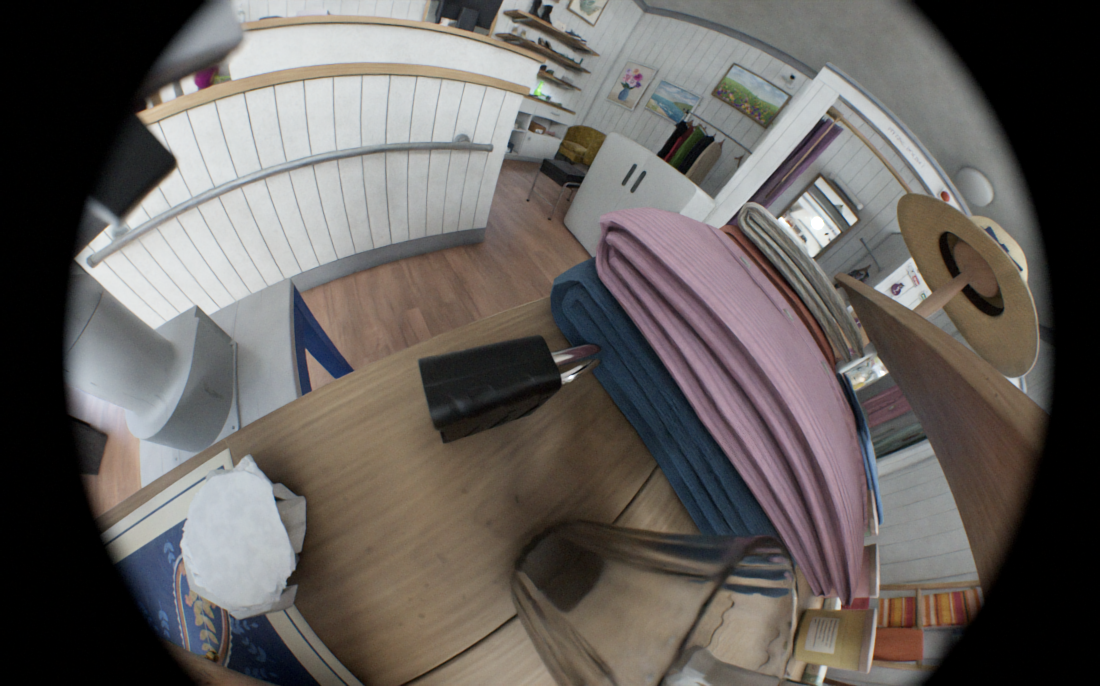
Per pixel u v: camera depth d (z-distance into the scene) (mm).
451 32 290
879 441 699
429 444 101
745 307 83
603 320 144
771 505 77
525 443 121
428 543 76
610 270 120
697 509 126
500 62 474
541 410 135
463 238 1221
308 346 278
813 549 57
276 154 269
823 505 57
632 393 139
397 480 85
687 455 117
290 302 195
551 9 870
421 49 304
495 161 909
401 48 267
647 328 108
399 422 99
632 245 99
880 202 688
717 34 832
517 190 1919
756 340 73
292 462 62
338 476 72
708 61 1124
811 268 209
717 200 1164
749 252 269
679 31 1034
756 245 261
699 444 109
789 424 72
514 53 458
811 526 63
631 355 138
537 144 2314
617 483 128
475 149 727
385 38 211
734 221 1216
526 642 61
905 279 416
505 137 817
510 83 575
